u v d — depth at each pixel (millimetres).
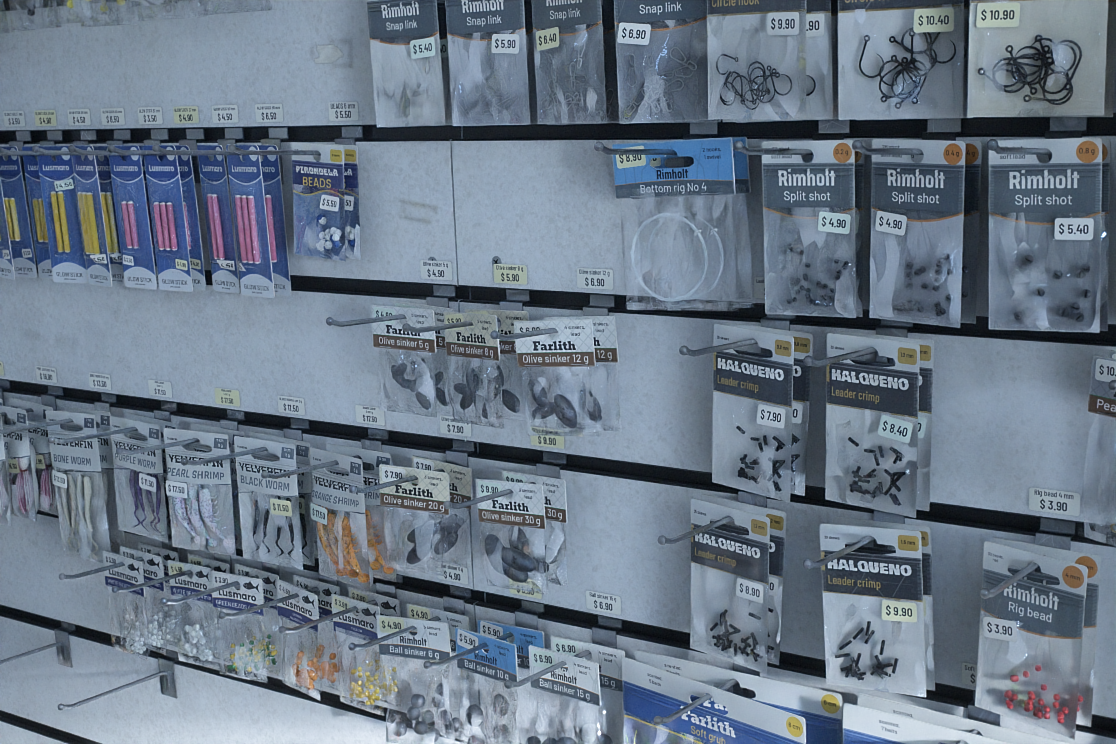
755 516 915
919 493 878
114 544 1303
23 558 1409
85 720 1400
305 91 1106
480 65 985
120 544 1297
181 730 1322
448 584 1113
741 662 944
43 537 1386
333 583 1180
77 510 1301
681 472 997
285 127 1133
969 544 878
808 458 927
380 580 1156
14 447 1296
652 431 988
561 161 990
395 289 1109
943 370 868
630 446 1000
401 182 1070
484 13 973
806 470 929
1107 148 781
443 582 1116
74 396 1344
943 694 919
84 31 1230
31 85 1280
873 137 866
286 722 1243
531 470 1051
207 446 1215
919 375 862
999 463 859
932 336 868
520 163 1009
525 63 965
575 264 999
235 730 1281
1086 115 784
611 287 985
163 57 1184
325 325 1137
